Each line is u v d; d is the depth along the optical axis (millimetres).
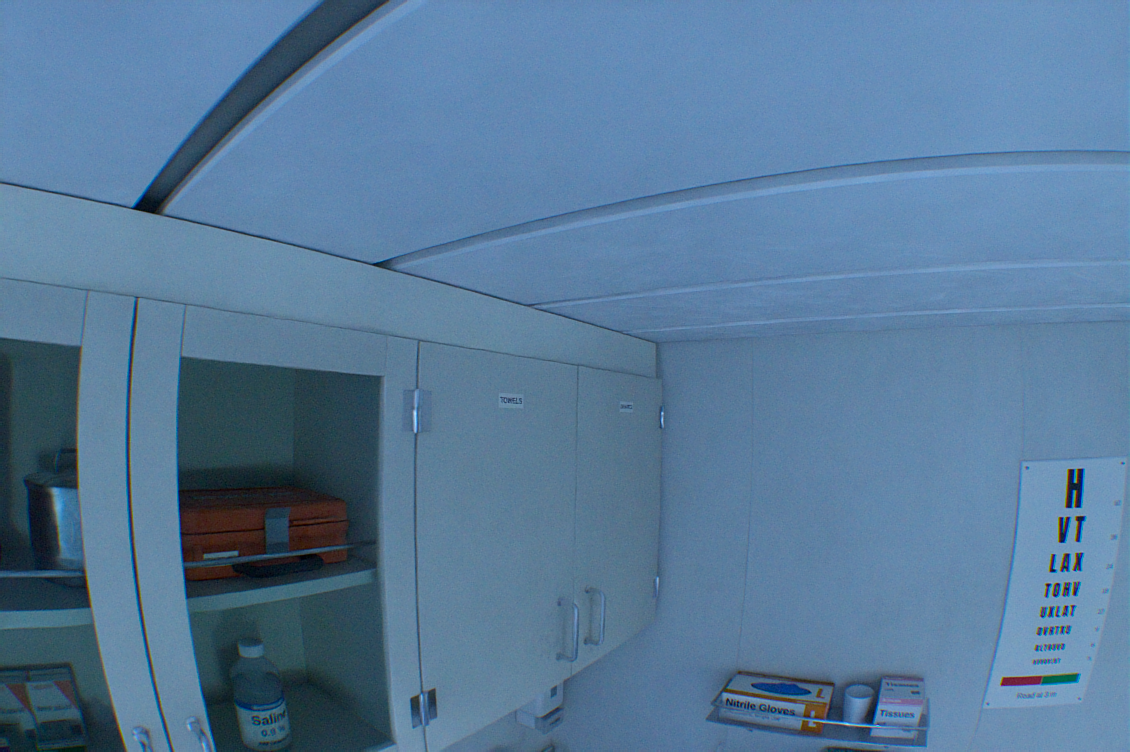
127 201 386
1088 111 190
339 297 612
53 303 327
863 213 431
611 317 1004
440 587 699
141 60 204
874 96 253
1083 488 717
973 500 874
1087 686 618
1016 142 256
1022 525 796
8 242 294
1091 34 131
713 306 876
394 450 651
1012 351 846
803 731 903
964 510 884
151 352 410
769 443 1152
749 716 977
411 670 643
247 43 216
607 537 1067
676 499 1268
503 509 814
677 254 603
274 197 426
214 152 344
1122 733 508
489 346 830
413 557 665
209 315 461
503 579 806
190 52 211
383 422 642
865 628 975
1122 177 240
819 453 1084
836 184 383
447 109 307
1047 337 797
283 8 195
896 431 989
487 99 297
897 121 274
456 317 774
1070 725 617
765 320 1006
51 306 325
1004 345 858
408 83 275
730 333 1146
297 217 479
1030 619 748
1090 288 529
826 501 1065
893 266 578
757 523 1150
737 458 1192
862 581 996
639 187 424
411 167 388
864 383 1038
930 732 833
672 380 1299
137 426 396
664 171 391
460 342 779
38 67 173
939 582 894
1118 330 688
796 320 973
